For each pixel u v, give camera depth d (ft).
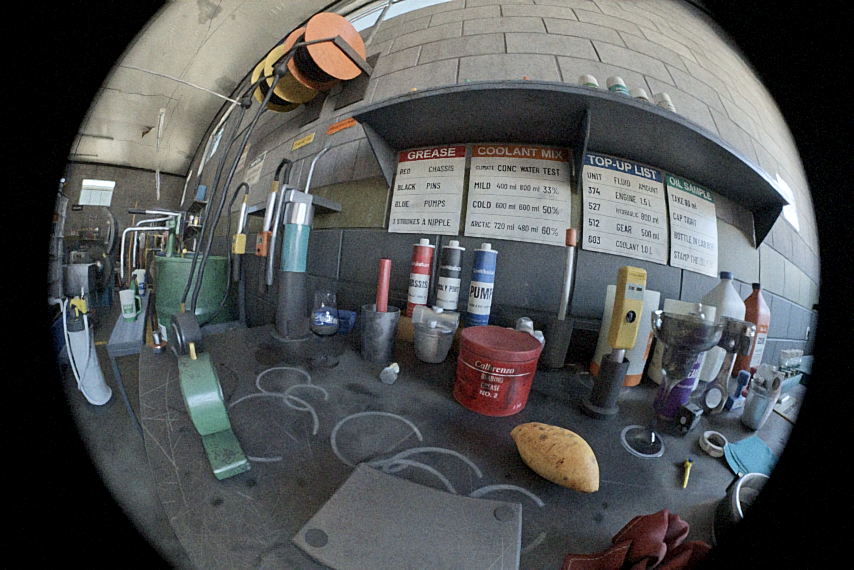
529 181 1.813
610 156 1.493
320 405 0.765
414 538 0.247
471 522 0.296
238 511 0.177
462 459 0.590
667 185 1.240
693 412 0.392
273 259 1.235
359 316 2.339
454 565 0.178
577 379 1.198
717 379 0.433
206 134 11.274
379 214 2.415
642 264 1.450
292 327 1.364
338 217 2.652
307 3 3.112
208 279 2.511
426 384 1.112
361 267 2.522
